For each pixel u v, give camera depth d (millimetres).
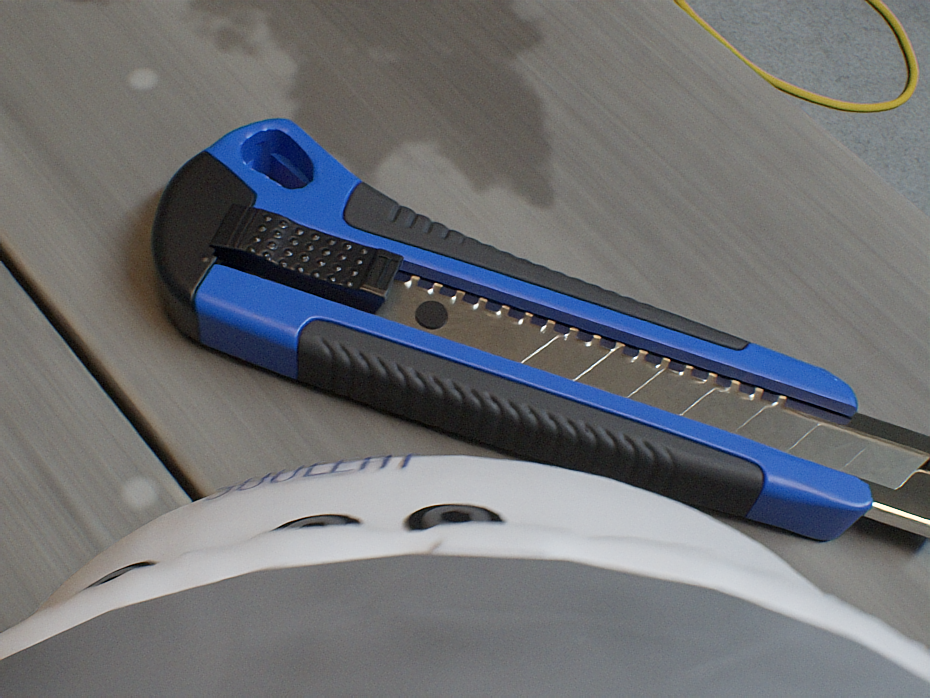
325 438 255
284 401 258
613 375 255
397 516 93
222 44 305
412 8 316
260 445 253
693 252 287
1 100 290
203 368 260
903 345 280
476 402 245
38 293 268
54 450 248
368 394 254
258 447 253
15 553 237
